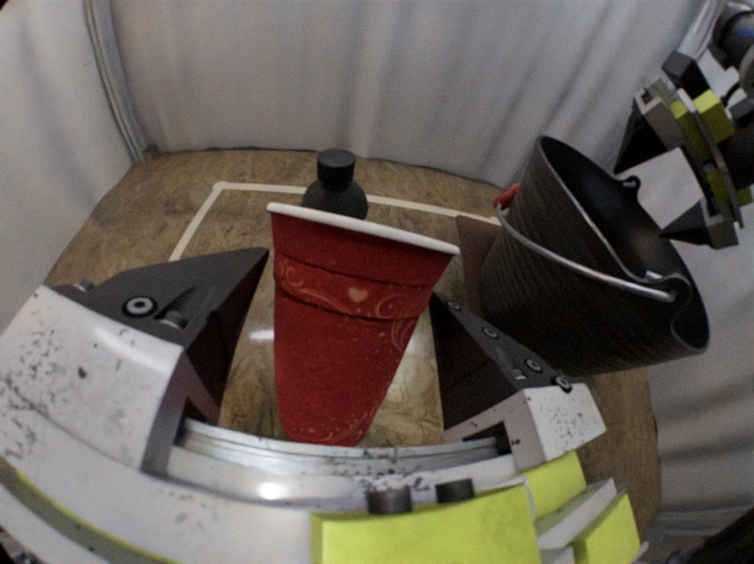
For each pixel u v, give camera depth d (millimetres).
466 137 483
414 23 283
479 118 436
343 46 320
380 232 60
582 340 173
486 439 53
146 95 315
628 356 140
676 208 277
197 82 337
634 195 252
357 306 70
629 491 180
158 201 360
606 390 297
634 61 211
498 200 280
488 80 363
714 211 83
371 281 68
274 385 242
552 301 191
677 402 219
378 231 60
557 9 197
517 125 439
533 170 201
